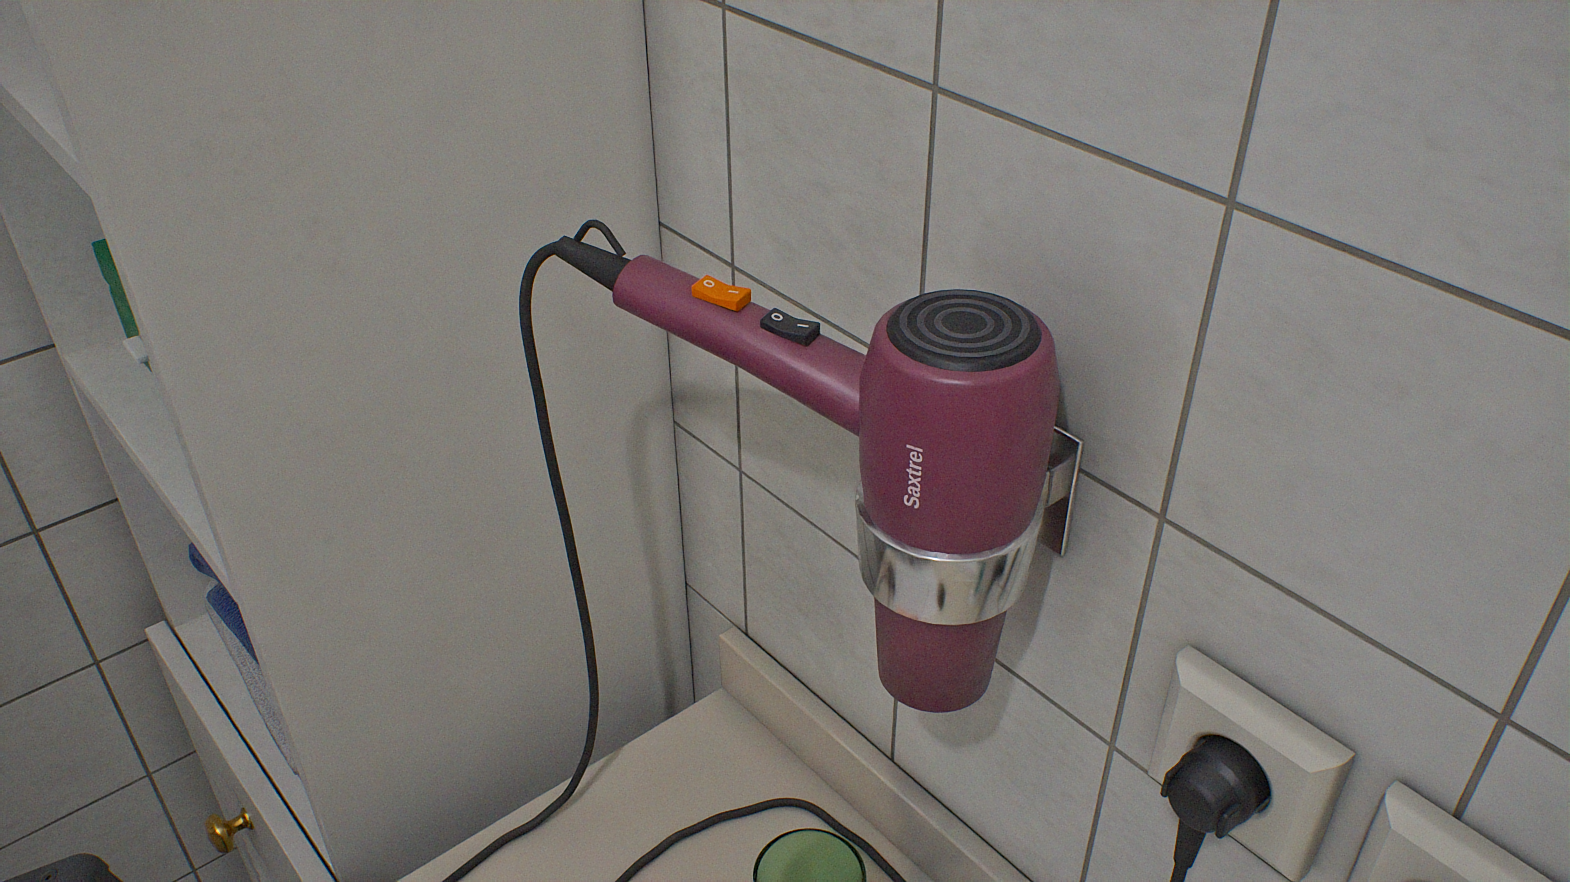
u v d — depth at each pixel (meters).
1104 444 0.581
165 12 0.570
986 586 0.559
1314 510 0.506
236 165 0.621
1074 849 0.726
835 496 0.774
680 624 1.007
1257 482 0.522
